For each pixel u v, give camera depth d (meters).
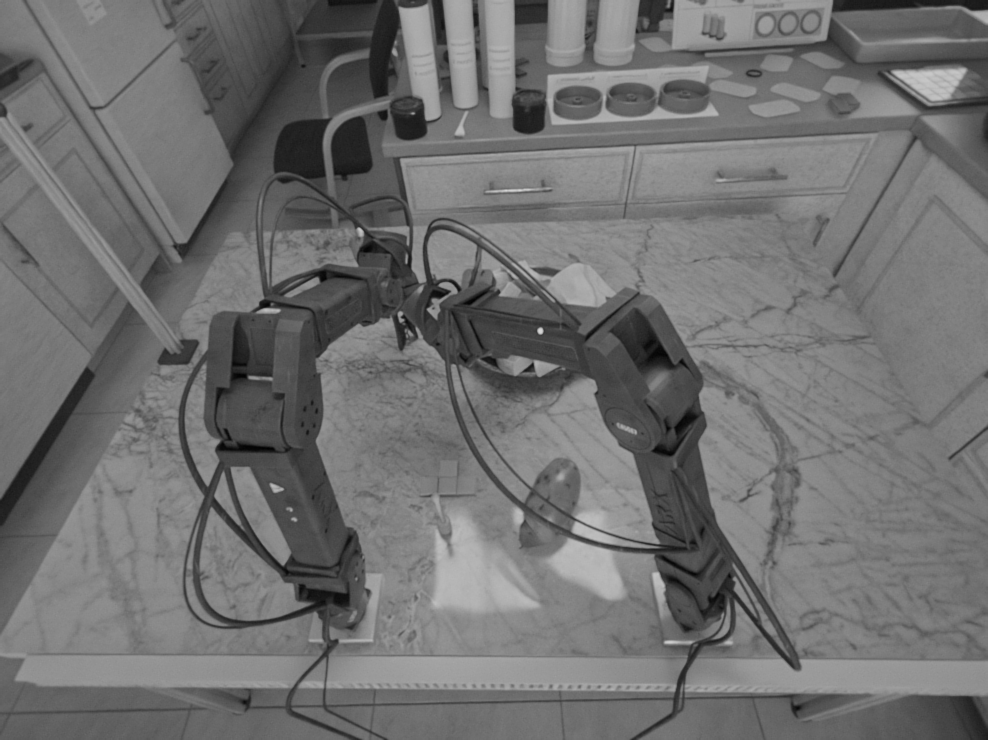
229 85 2.955
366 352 1.036
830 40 1.487
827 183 1.310
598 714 1.225
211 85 2.768
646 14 2.473
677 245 1.205
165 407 0.971
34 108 1.714
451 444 0.888
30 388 1.657
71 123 1.860
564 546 0.765
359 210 2.597
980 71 1.309
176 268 2.412
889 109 1.206
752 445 0.858
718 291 1.099
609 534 0.498
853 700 0.985
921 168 1.210
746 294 1.089
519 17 2.476
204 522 0.472
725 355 0.985
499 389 0.959
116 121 1.947
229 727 1.245
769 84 1.323
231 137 2.952
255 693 1.288
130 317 2.209
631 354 0.478
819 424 0.877
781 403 0.908
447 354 0.548
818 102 1.247
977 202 1.059
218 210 2.713
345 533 0.621
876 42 1.446
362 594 0.658
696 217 1.271
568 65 1.459
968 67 1.328
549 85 1.300
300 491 0.510
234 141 3.131
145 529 0.815
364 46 4.163
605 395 0.465
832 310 1.047
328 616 0.631
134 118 2.045
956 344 1.121
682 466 0.474
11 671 1.348
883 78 1.309
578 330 0.462
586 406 0.925
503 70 1.191
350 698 1.271
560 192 1.320
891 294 1.302
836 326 1.018
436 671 0.672
